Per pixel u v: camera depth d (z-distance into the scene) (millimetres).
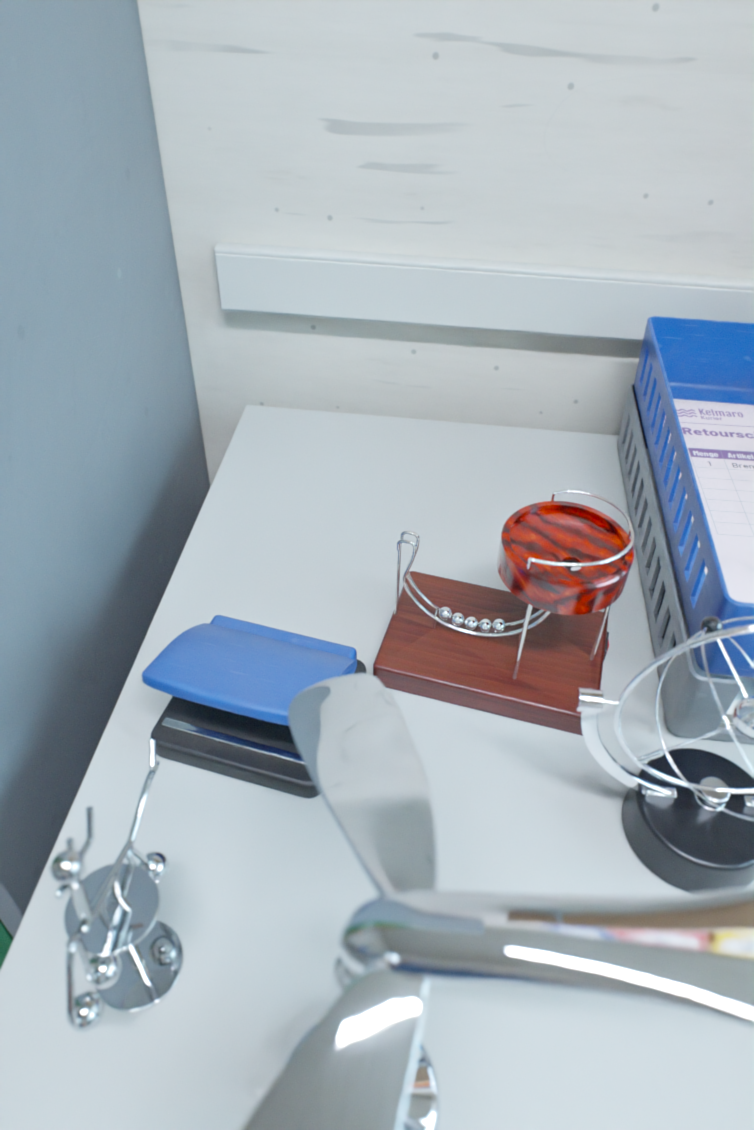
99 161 571
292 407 843
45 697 567
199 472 877
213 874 453
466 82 622
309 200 696
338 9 599
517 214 684
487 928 227
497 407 814
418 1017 227
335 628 591
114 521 659
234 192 699
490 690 527
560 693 526
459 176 669
